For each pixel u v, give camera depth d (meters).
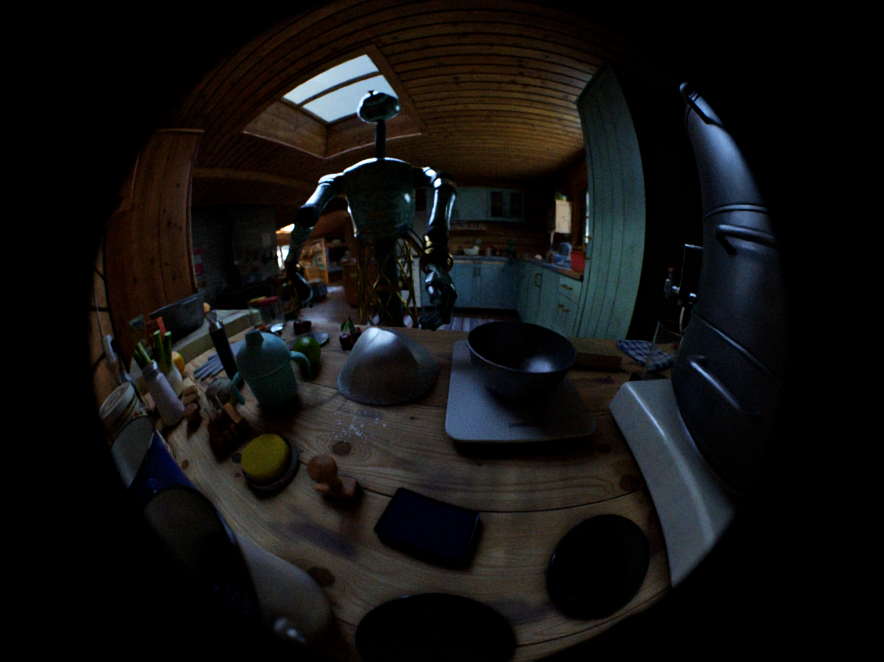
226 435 0.138
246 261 2.453
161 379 0.110
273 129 0.737
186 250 0.435
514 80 0.529
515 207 2.581
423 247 0.366
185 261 0.445
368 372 0.257
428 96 0.768
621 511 0.086
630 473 0.118
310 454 0.168
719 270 0.050
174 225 0.314
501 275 2.717
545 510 0.116
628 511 0.082
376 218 0.606
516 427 0.189
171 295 0.393
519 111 0.852
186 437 0.115
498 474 0.158
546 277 1.515
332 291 5.197
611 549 0.055
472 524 0.109
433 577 0.072
